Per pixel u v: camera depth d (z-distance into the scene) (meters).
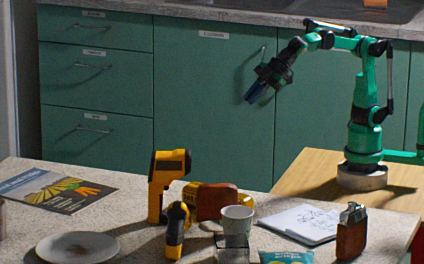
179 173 3.075
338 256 2.922
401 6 4.757
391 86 3.385
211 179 4.899
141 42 4.812
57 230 3.088
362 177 3.418
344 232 2.894
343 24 4.489
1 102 5.063
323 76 4.601
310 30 3.201
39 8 4.918
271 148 4.767
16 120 5.143
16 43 5.047
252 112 4.746
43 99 5.046
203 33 4.710
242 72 4.707
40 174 3.437
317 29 3.189
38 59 5.249
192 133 4.863
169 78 4.821
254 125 4.761
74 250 2.960
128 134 4.963
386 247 3.017
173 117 4.869
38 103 5.302
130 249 2.986
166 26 4.754
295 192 3.414
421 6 4.735
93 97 4.963
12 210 3.205
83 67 4.935
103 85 4.930
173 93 4.836
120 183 3.395
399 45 4.464
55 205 3.227
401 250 3.003
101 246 2.983
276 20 4.572
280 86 3.116
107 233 3.074
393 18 4.580
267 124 4.741
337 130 4.651
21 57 5.103
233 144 4.817
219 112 4.794
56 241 2.999
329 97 4.619
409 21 4.513
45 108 5.056
